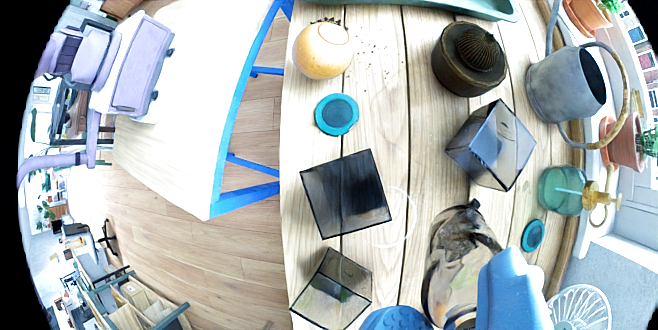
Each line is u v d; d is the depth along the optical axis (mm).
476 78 201
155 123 343
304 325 322
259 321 1280
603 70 151
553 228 260
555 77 169
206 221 1239
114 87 180
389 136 279
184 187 347
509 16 195
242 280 1252
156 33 218
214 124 327
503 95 254
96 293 767
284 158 296
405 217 288
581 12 110
